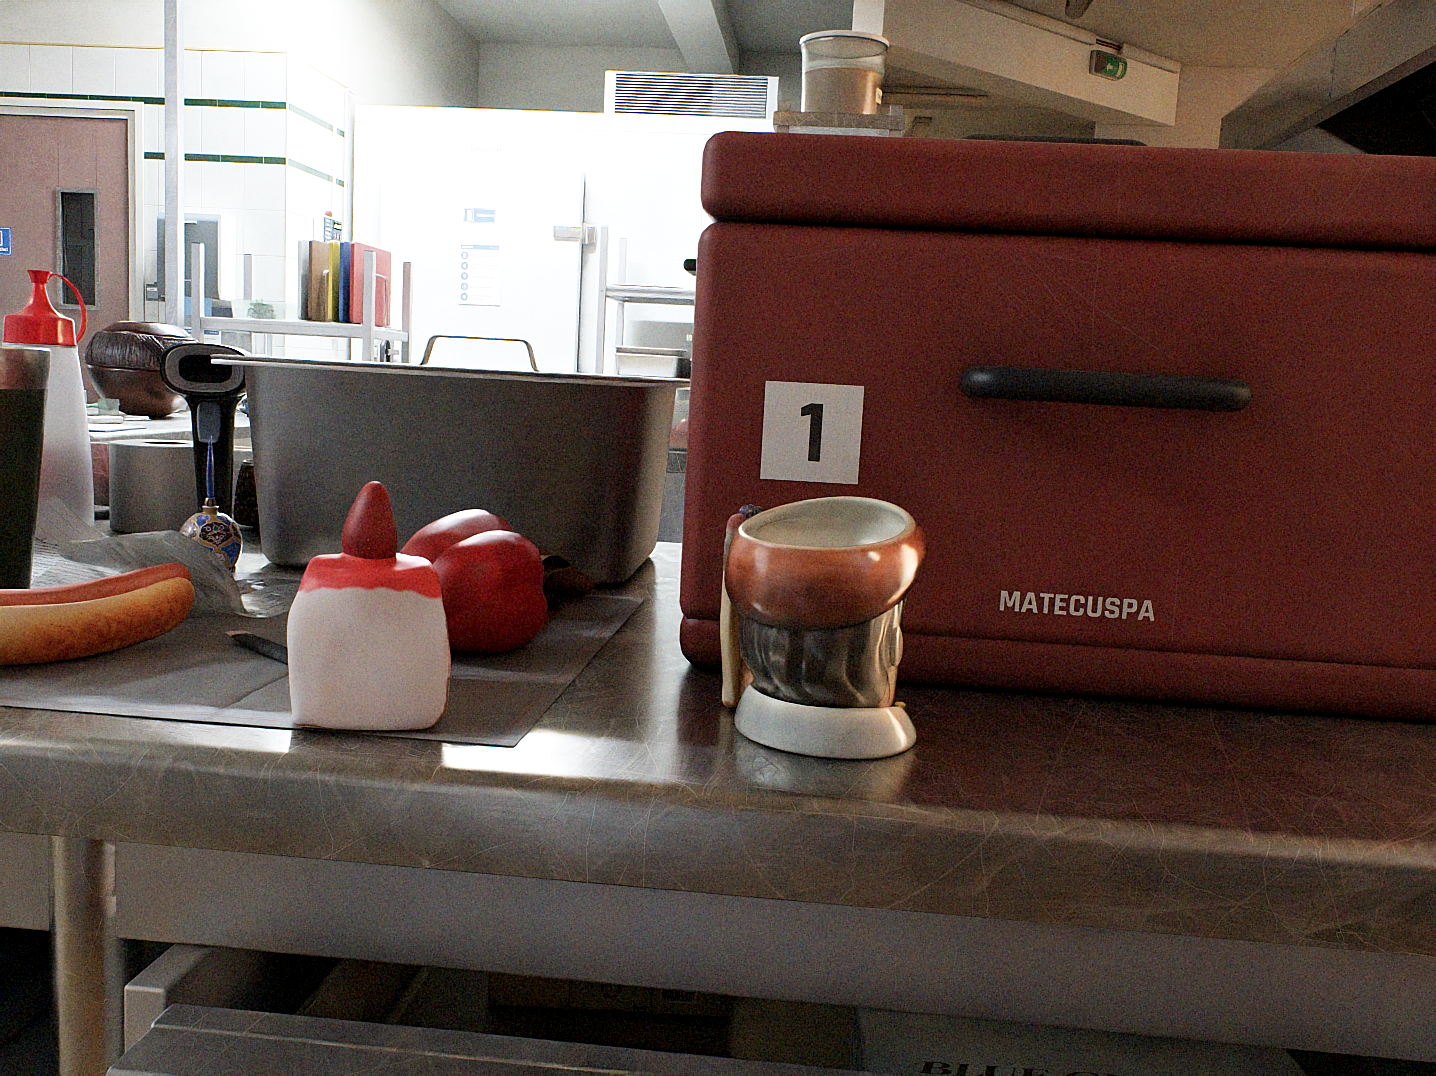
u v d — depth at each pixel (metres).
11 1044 0.630
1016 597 0.639
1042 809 0.473
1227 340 0.615
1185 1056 0.566
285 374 0.883
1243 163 0.605
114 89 5.587
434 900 0.527
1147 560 0.631
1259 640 0.631
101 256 5.686
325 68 5.914
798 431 0.639
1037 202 0.615
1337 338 0.610
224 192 5.599
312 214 5.856
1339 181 0.601
